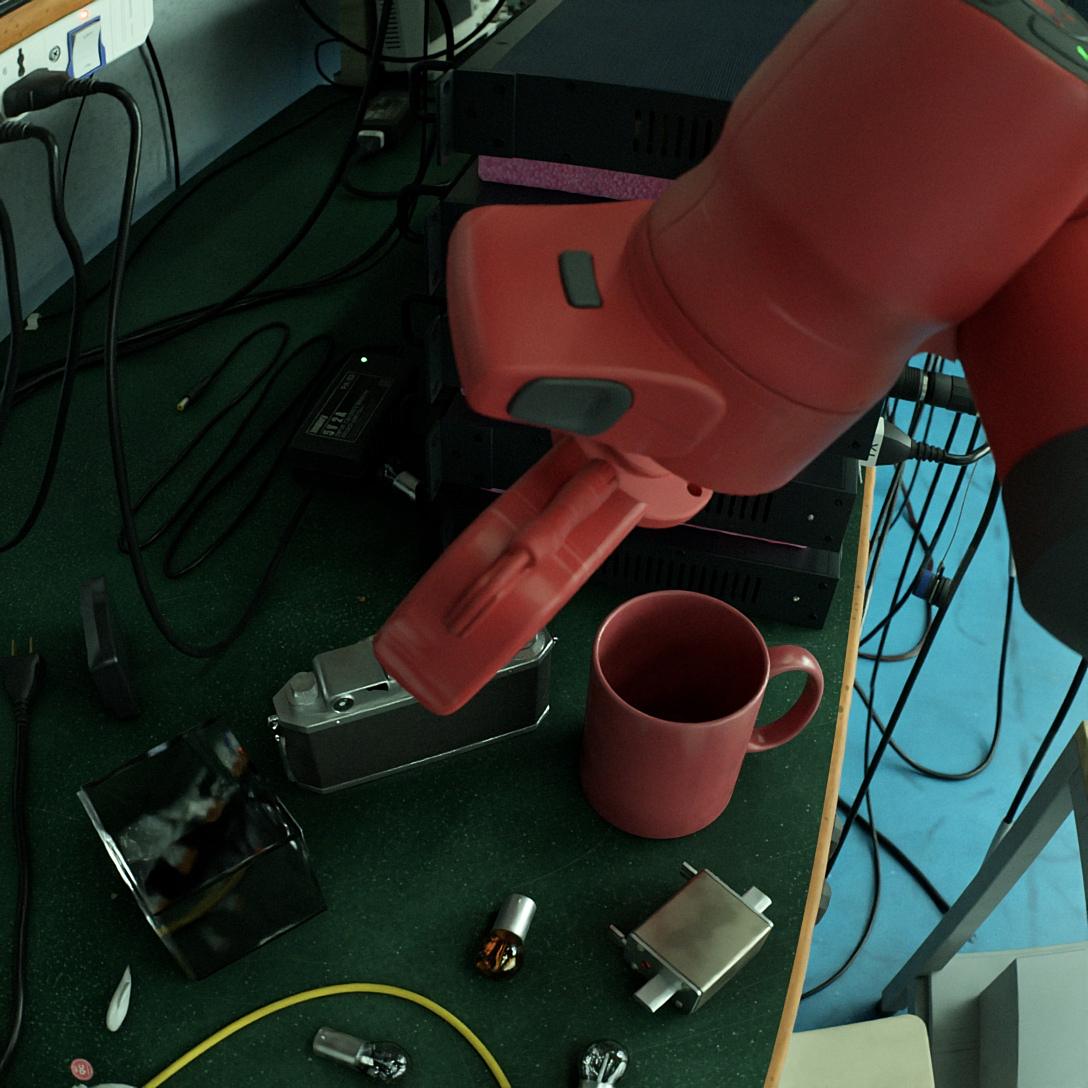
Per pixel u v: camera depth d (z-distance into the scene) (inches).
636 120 18.51
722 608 19.58
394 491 26.83
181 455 27.81
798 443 11.60
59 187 13.52
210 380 30.35
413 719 20.04
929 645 29.00
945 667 59.12
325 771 20.04
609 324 11.05
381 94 45.30
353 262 34.42
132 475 27.35
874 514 68.70
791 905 19.02
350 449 26.42
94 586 21.42
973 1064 35.30
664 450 11.71
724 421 11.31
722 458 11.77
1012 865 32.50
